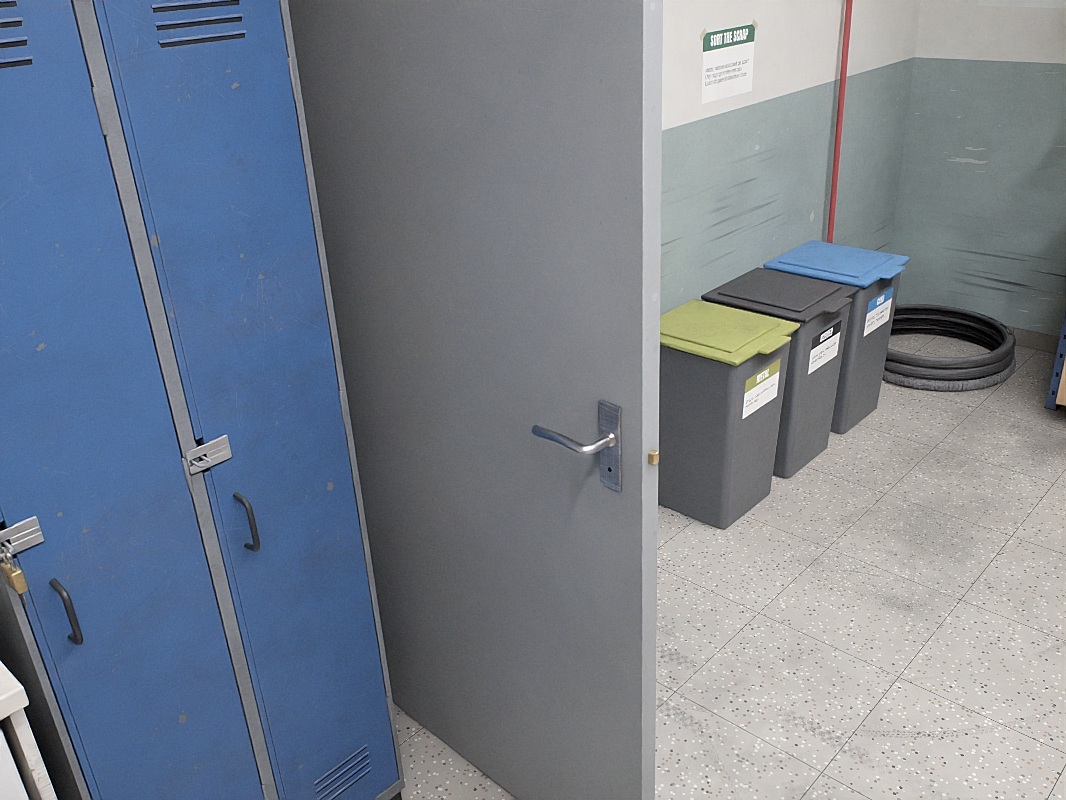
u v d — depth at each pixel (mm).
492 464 1746
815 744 2240
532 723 1967
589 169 1332
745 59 3135
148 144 1311
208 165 1383
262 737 1759
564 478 1612
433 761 2251
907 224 4346
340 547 1776
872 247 4286
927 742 2228
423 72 1507
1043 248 3990
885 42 3841
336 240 1855
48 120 1210
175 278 1393
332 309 1614
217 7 1330
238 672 1676
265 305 1517
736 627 2623
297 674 1783
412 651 2241
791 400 3154
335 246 1865
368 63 1596
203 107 1354
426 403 1831
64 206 1252
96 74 1236
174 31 1296
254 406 1553
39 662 1397
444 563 1994
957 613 2629
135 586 1481
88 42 1219
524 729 1999
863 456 3412
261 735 1756
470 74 1434
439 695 2221
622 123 1264
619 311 1387
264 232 1480
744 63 3137
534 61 1335
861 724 2288
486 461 1757
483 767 2191
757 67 3203
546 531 1701
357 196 1753
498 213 1497
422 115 1544
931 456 3388
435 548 1998
